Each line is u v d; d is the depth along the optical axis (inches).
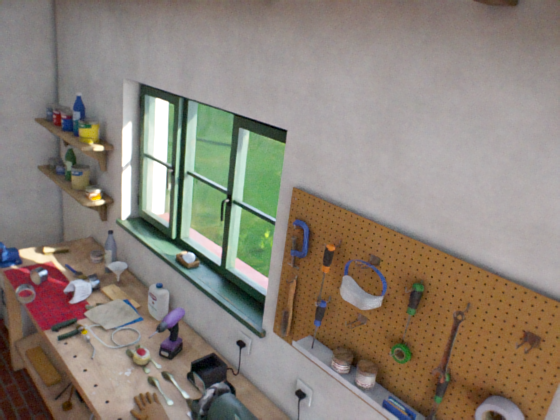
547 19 43.70
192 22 84.80
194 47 85.50
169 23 90.35
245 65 75.91
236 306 88.57
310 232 69.47
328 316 69.32
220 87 81.60
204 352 94.40
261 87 73.89
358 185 62.74
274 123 72.93
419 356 58.63
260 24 71.94
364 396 61.21
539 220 46.81
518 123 46.90
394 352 59.96
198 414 70.46
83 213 139.19
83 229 141.18
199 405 71.21
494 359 51.50
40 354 121.89
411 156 56.25
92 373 85.06
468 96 50.17
